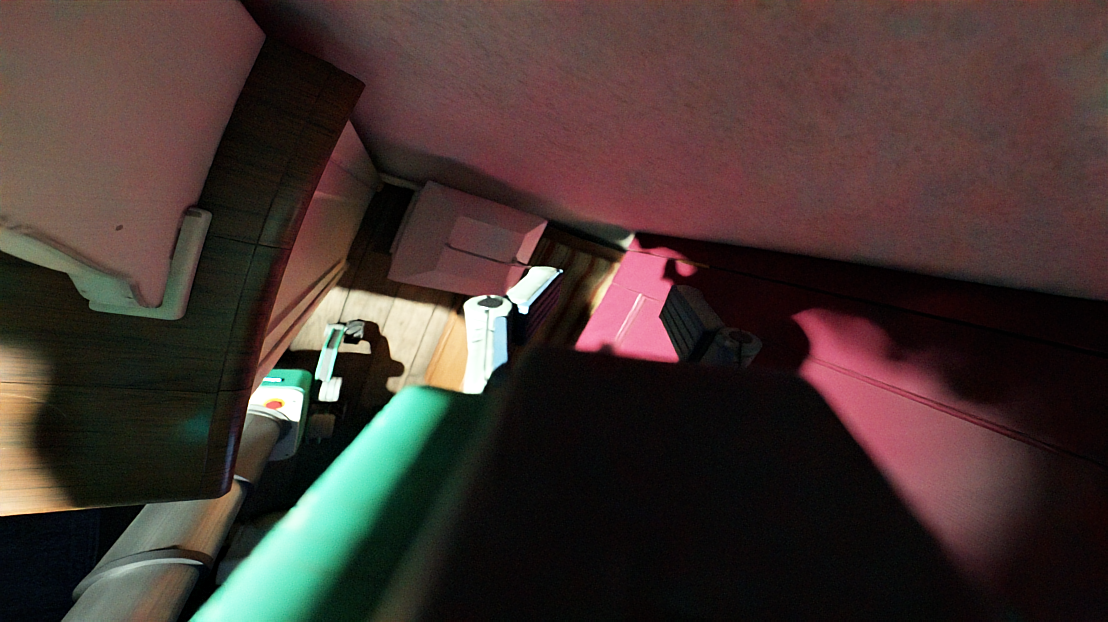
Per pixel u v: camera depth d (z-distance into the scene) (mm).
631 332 531
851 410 264
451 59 152
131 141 92
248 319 179
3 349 123
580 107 172
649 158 220
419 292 1163
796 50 86
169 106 100
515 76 155
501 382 70
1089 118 68
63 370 137
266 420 671
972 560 173
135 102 87
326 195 344
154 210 116
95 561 882
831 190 170
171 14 83
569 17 101
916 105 89
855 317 280
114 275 108
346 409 1175
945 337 223
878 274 275
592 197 414
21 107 60
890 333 254
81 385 144
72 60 65
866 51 77
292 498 1184
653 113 155
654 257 532
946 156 106
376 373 1188
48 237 78
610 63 122
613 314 565
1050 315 181
